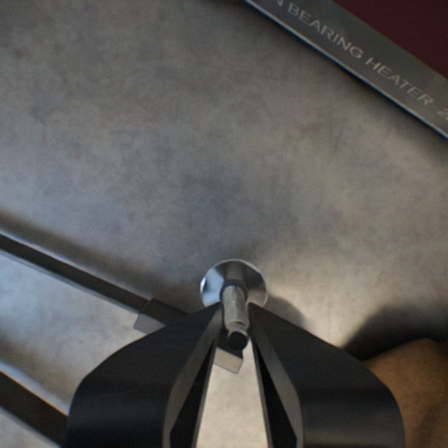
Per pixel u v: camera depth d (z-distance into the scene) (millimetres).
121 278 170
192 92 164
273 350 89
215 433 175
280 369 81
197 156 166
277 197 167
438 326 171
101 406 66
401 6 102
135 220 168
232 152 166
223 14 162
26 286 170
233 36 162
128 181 167
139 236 168
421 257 169
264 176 166
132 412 65
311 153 166
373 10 110
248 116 165
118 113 165
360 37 125
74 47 163
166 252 169
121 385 68
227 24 162
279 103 164
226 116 165
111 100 164
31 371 173
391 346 172
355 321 171
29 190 167
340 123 165
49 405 168
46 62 163
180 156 166
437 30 102
